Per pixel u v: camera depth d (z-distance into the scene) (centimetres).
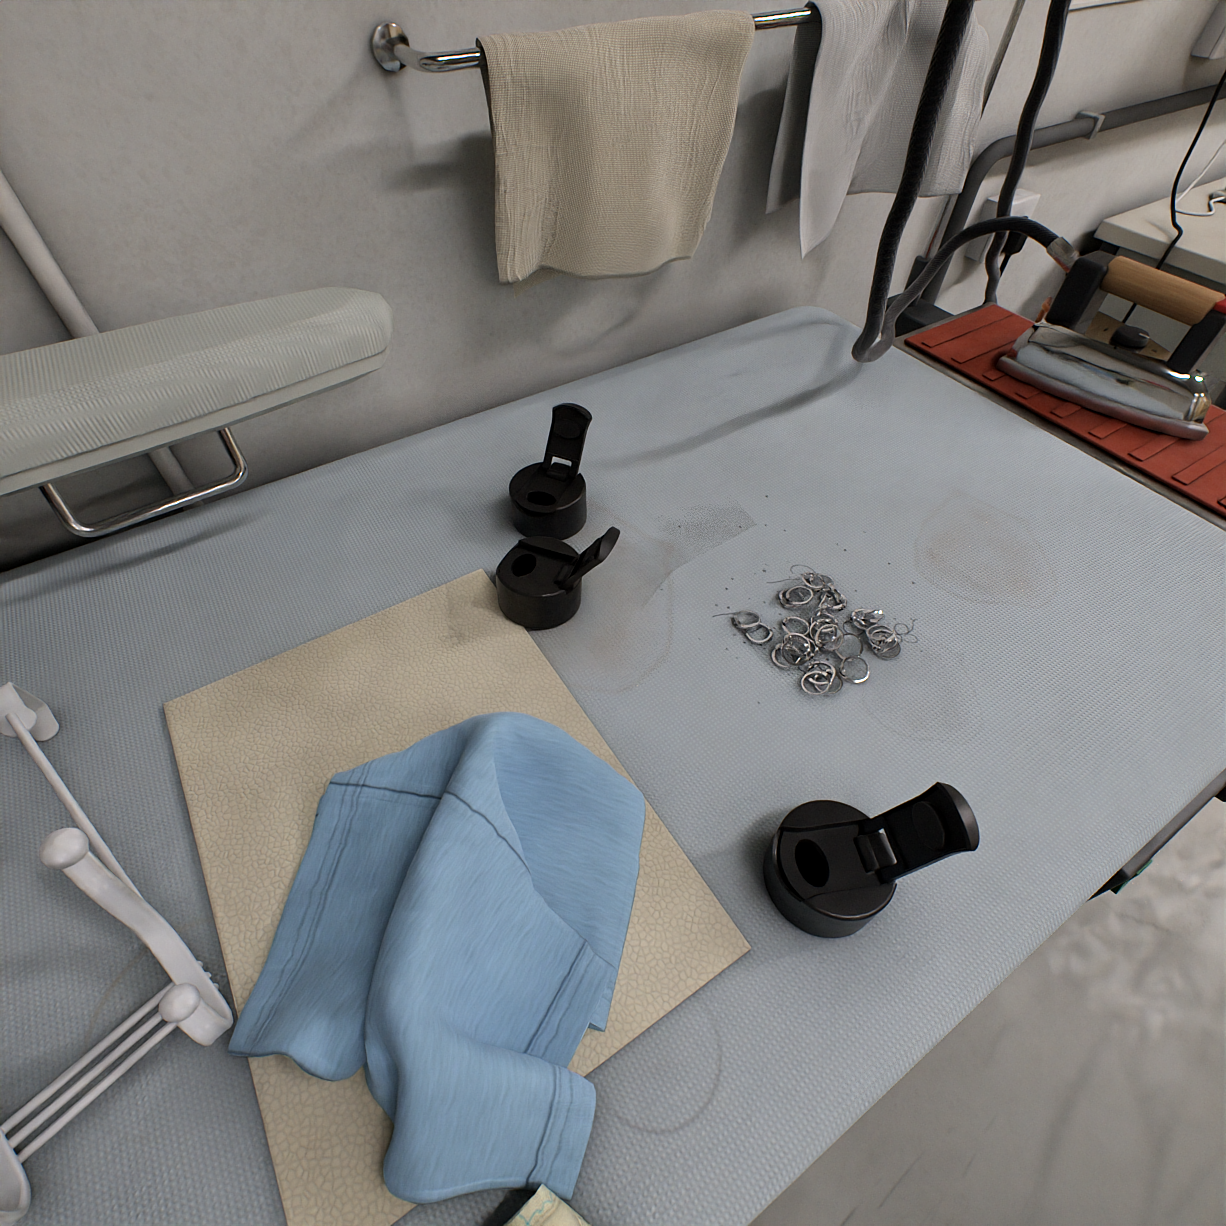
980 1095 105.8
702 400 73.1
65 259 48.6
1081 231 123.3
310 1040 30.7
